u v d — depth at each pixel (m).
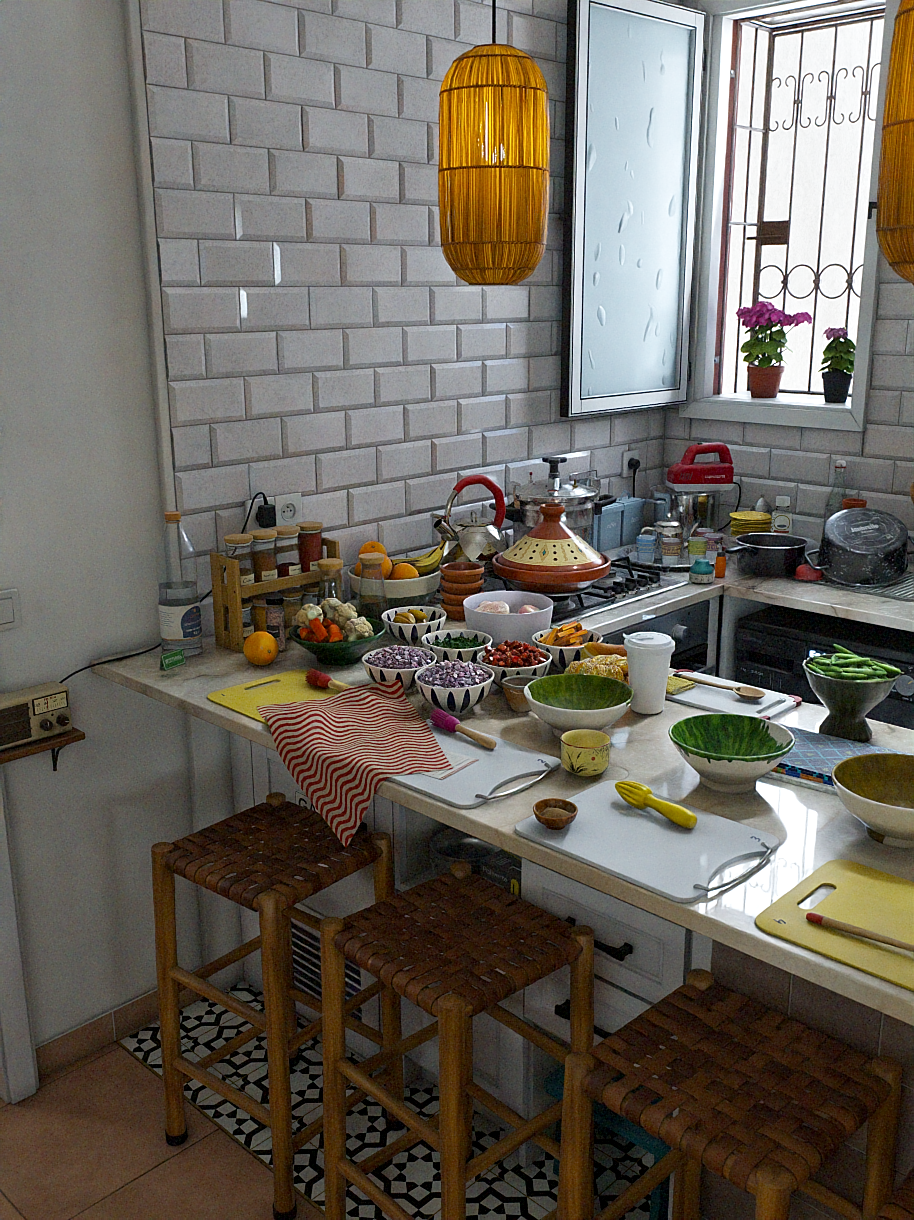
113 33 2.349
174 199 2.473
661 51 3.427
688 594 3.080
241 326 2.658
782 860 1.649
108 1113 2.546
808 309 5.084
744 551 3.188
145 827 2.750
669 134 3.523
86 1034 2.726
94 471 2.490
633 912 2.035
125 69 2.381
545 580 2.791
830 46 4.819
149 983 2.842
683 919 1.530
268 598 2.575
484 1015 2.383
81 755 2.592
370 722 2.177
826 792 1.869
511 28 3.093
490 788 1.872
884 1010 1.348
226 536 2.602
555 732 2.109
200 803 2.823
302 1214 2.266
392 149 2.873
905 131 1.523
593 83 3.254
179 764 2.787
